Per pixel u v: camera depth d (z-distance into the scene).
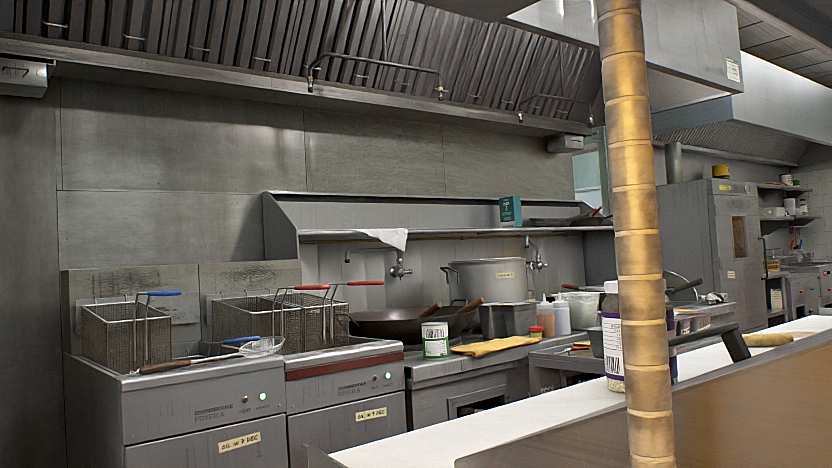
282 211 2.521
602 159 5.260
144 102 2.404
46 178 2.171
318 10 2.575
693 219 4.708
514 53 3.333
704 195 4.637
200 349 2.044
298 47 2.602
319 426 1.681
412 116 3.183
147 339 1.639
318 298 2.227
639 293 0.338
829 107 5.862
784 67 6.298
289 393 1.632
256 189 2.681
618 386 0.844
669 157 5.214
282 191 2.683
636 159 0.341
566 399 0.831
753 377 0.331
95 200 2.267
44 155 2.172
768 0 0.557
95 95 2.292
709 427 0.350
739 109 4.510
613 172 0.349
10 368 2.059
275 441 1.575
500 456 0.481
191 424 1.444
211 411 1.476
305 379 1.665
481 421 0.745
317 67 2.693
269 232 2.625
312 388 1.676
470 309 2.281
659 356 0.336
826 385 0.303
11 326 2.070
